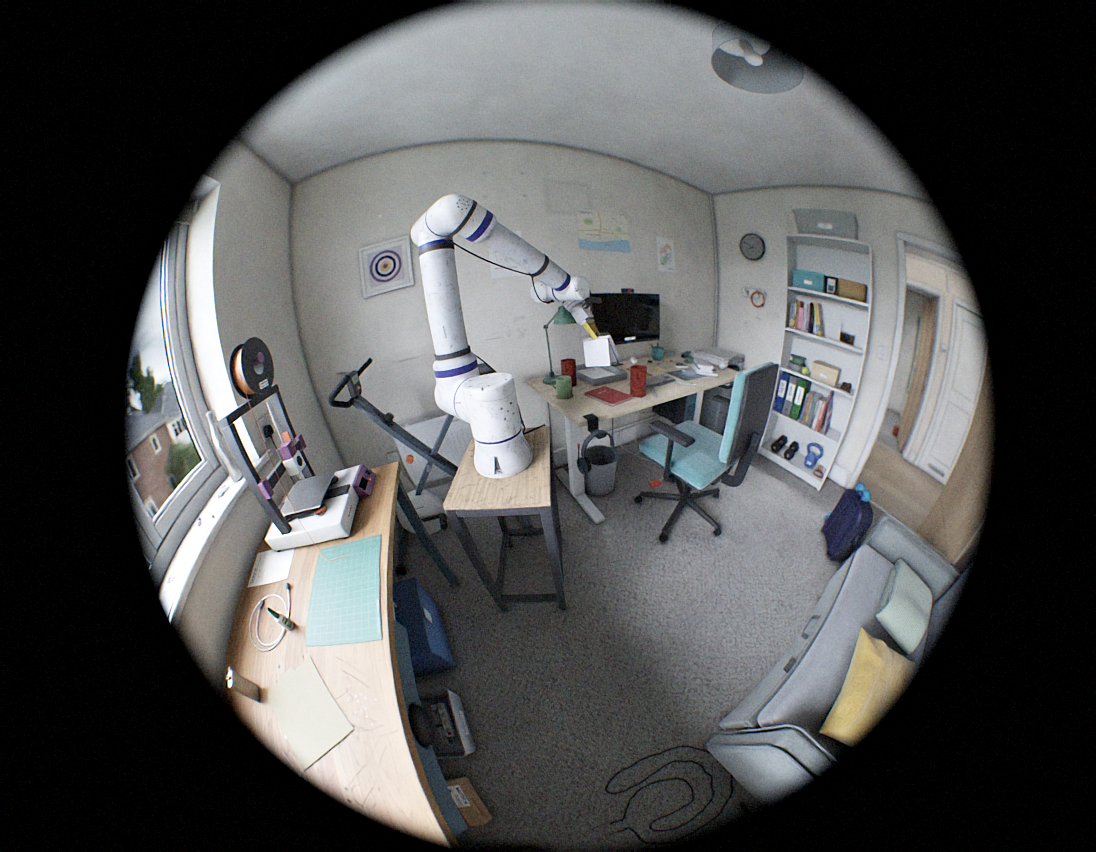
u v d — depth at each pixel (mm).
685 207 1601
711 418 2115
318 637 249
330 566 420
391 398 1362
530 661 805
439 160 869
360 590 383
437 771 119
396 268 1075
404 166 800
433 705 546
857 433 1139
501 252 709
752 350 1984
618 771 319
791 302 1347
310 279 850
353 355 1160
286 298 758
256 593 260
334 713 124
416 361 1353
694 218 1680
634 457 2098
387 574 439
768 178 954
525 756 402
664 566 1187
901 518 725
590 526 1510
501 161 1013
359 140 485
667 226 1625
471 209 529
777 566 981
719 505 1497
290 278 764
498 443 772
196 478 248
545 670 766
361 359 1193
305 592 333
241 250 315
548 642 889
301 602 306
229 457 372
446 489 1736
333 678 188
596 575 1201
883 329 746
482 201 1107
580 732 500
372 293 1067
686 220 1661
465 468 858
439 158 862
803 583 821
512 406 764
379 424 1037
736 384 814
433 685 649
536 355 1661
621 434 2232
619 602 1044
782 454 1722
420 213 998
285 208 512
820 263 1036
